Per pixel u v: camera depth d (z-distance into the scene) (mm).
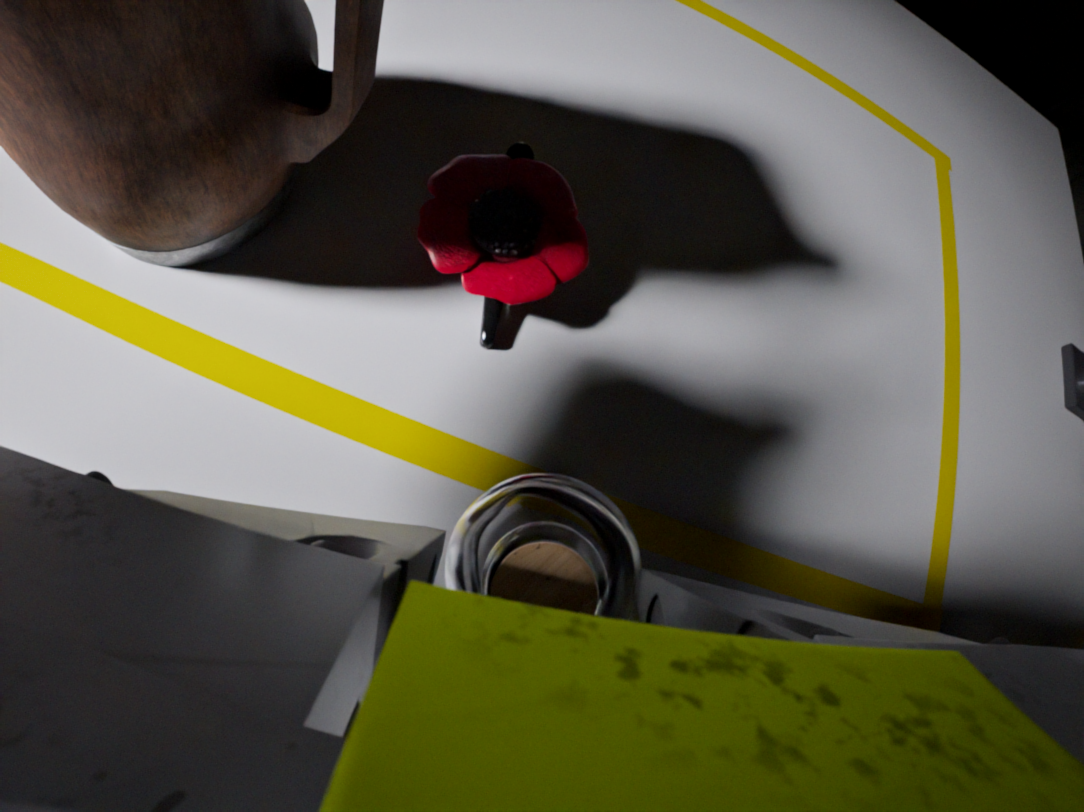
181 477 218
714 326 306
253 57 163
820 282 337
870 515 304
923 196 398
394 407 251
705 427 289
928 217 393
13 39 114
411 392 254
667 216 317
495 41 321
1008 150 477
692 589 88
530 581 82
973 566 319
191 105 155
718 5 392
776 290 325
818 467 302
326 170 270
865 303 344
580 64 333
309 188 265
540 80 321
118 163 156
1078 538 361
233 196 199
